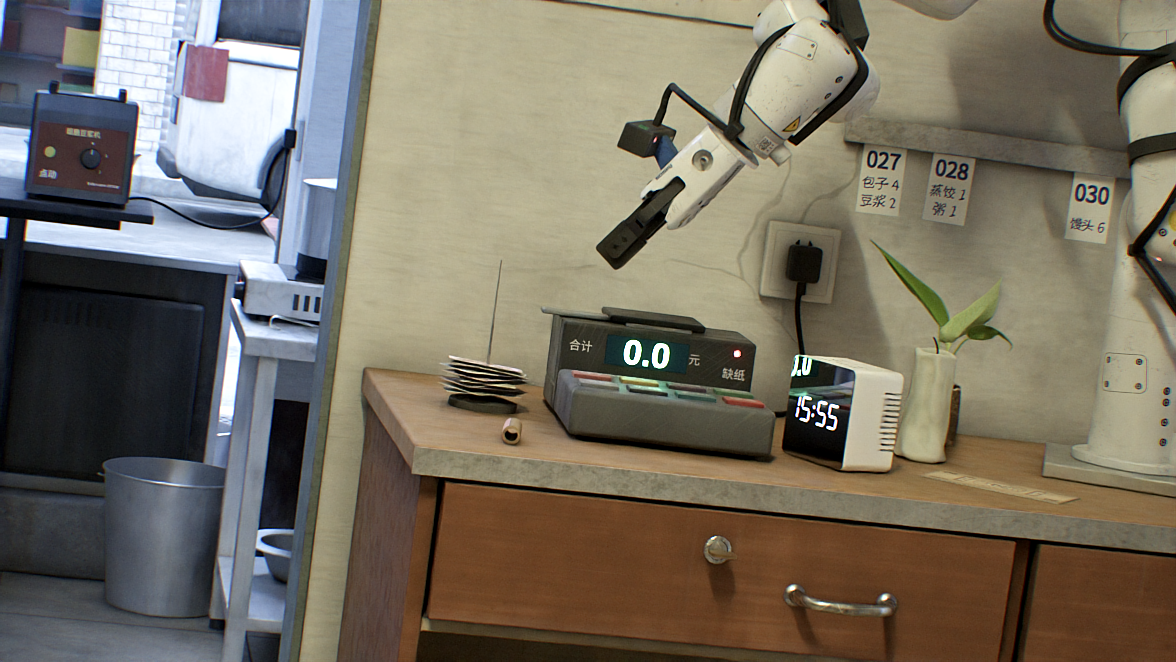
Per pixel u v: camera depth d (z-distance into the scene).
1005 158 2.985
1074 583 2.524
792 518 2.468
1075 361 3.048
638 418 2.558
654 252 2.945
